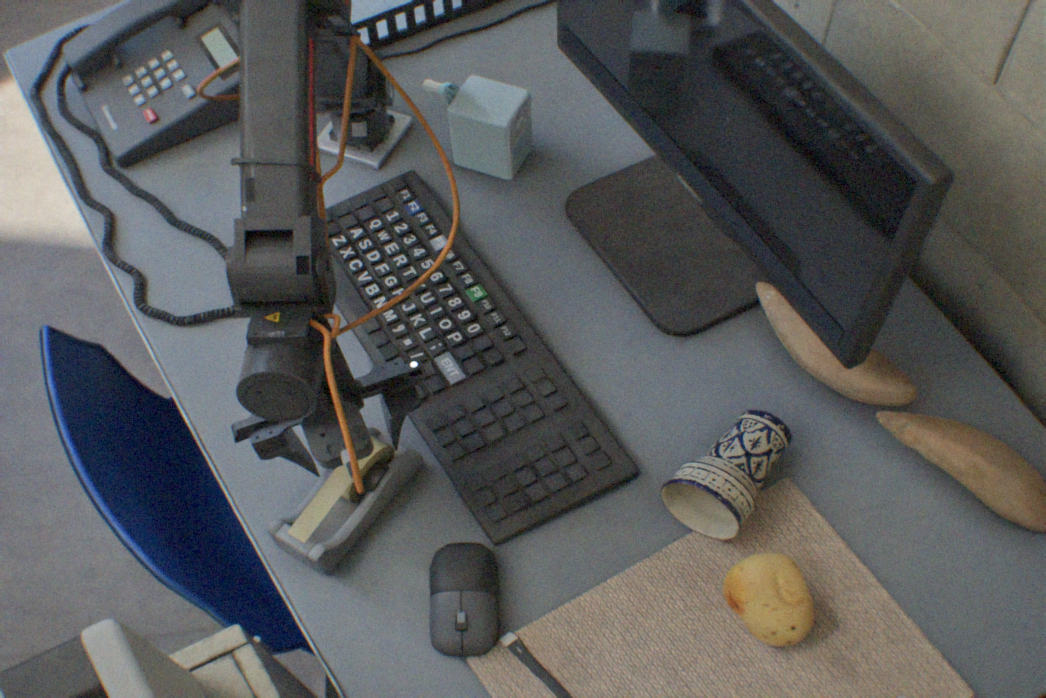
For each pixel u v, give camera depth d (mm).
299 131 903
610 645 1050
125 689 732
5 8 2531
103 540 1897
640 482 1131
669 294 1216
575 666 1042
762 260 1111
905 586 1069
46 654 753
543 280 1246
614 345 1205
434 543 1108
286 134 903
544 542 1105
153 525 1188
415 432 1165
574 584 1084
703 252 1240
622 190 1283
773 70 915
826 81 859
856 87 852
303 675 1779
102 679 738
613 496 1125
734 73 972
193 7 1363
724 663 1038
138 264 1276
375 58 1010
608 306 1228
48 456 1975
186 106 1323
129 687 733
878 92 1171
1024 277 1112
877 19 1105
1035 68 944
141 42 1381
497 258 1261
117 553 1885
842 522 1103
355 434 964
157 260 1277
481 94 1244
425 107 1369
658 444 1150
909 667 1027
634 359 1196
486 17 1438
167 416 1430
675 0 993
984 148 1065
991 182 1083
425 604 1079
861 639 1043
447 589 1049
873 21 1113
